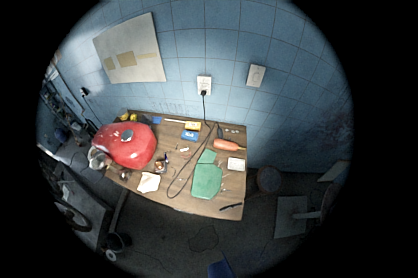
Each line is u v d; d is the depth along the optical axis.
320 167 1.026
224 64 0.502
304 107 0.521
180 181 0.598
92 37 0.416
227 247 0.840
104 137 0.563
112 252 0.592
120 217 1.060
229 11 0.291
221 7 0.284
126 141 0.509
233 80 0.560
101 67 0.639
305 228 0.700
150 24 0.377
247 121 0.776
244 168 0.600
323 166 0.984
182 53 0.502
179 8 0.313
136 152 0.513
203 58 0.503
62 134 1.726
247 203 1.161
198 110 0.815
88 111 1.349
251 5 0.240
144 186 0.553
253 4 0.233
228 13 0.299
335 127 0.491
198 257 0.780
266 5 0.215
